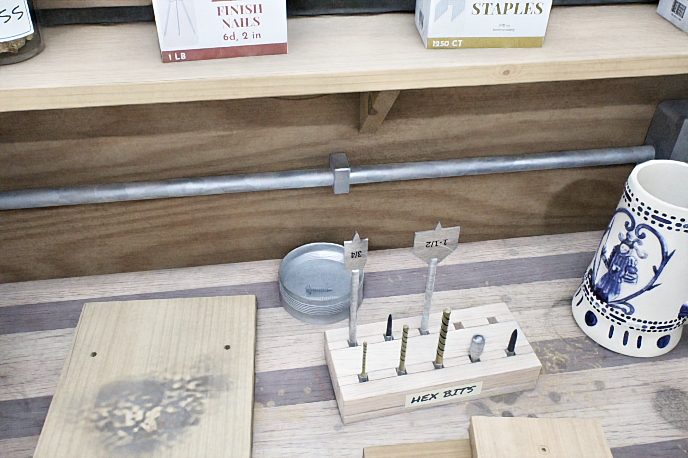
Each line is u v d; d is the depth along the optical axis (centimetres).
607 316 59.6
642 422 54.8
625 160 66.1
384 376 54.1
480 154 66.3
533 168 64.9
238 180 60.7
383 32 53.0
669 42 52.2
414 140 63.9
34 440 52.5
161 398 53.7
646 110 66.0
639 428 54.4
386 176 62.6
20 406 55.1
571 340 62.1
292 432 53.5
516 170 64.8
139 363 56.6
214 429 51.4
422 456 49.8
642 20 56.2
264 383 57.5
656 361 60.3
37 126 56.8
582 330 63.2
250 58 48.4
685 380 58.5
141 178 61.8
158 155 60.5
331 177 61.8
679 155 64.0
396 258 71.3
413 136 63.6
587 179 70.7
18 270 66.4
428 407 55.4
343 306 62.6
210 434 51.1
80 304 64.9
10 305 64.7
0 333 61.7
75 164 59.7
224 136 60.3
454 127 63.7
